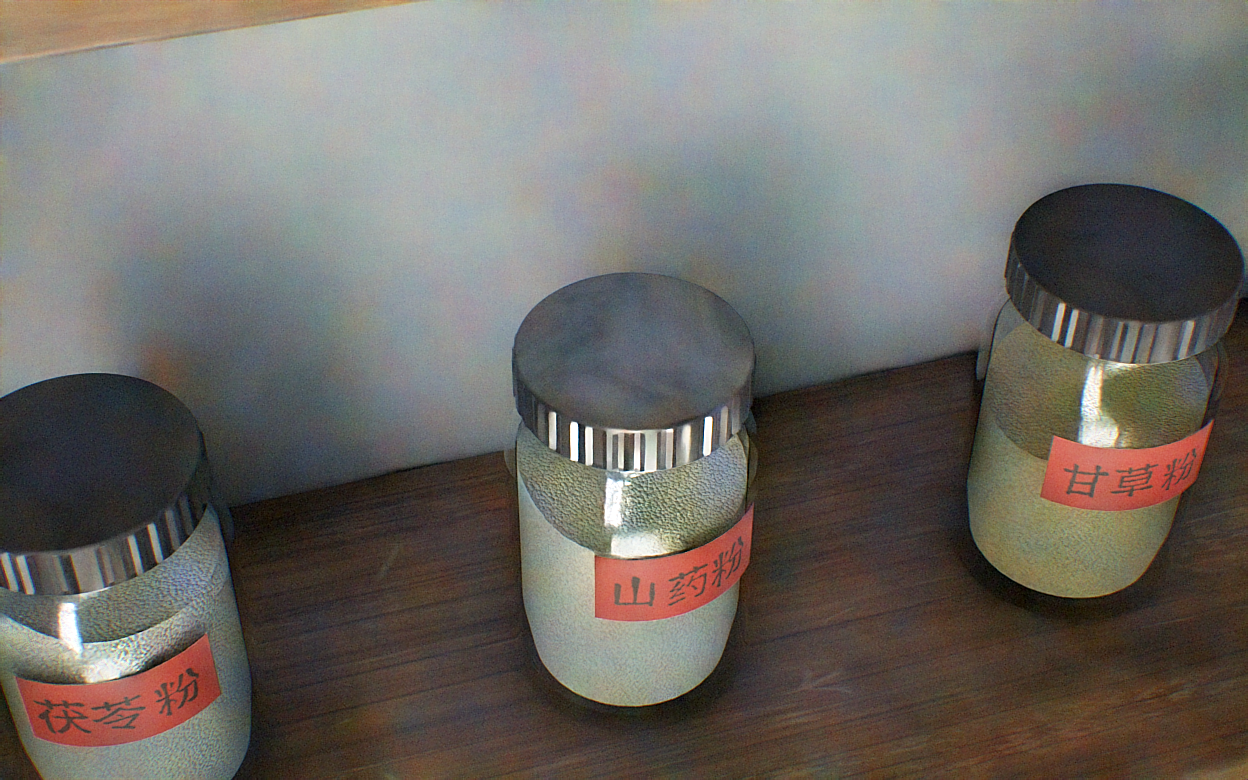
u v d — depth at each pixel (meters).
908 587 0.611
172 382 0.600
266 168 0.557
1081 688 0.580
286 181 0.562
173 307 0.580
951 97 0.619
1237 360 0.697
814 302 0.662
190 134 0.542
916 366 0.694
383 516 0.635
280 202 0.567
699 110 0.591
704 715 0.571
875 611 0.603
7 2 0.285
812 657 0.589
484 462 0.655
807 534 0.629
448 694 0.577
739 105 0.595
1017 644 0.593
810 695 0.577
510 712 0.572
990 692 0.578
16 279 0.557
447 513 0.636
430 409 0.641
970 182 0.647
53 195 0.542
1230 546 0.625
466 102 0.563
